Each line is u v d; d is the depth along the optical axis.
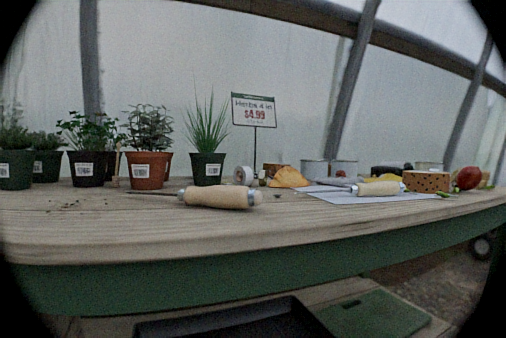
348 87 1.197
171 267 0.260
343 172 0.775
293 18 1.001
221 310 0.729
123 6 0.813
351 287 1.062
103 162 0.561
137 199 0.419
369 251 0.357
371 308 0.849
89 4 0.729
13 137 0.442
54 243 0.197
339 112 1.265
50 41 0.782
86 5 0.731
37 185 0.527
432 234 0.413
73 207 0.333
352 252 0.346
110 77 0.911
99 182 0.556
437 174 0.504
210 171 0.613
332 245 0.333
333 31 1.077
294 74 1.141
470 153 1.916
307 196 0.487
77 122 0.502
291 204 0.403
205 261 0.273
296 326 0.728
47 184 0.554
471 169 0.505
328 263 0.331
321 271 0.328
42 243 0.193
